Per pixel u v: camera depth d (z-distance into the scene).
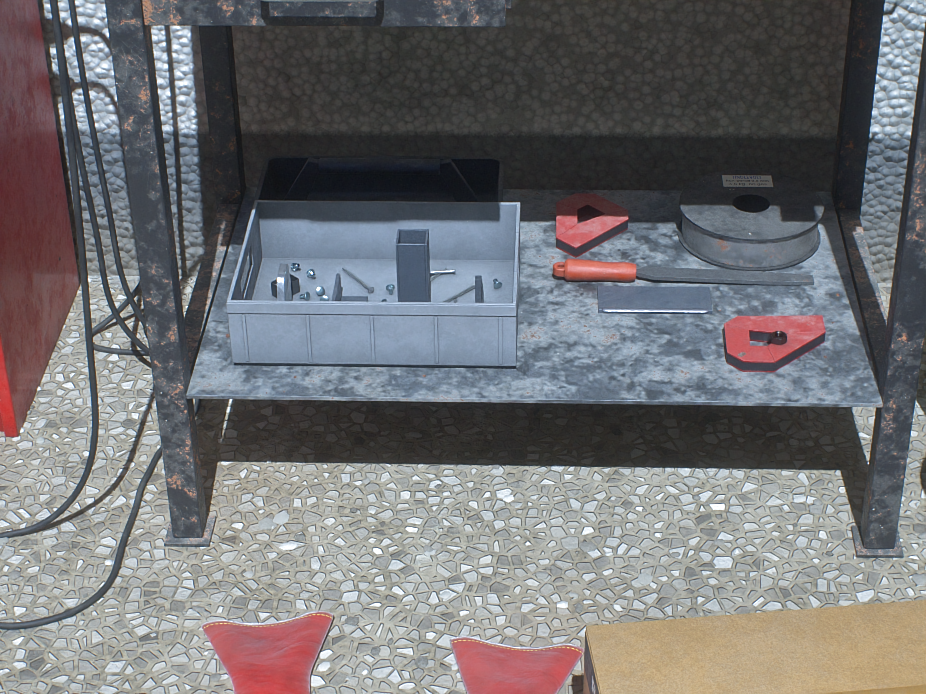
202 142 2.922
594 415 2.717
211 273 2.616
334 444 2.667
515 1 2.771
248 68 2.849
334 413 2.730
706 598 2.383
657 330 2.467
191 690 2.258
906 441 2.352
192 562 2.456
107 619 2.366
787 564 2.436
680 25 2.779
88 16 2.812
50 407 2.753
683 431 2.681
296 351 2.389
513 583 2.412
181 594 2.404
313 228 2.584
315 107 2.879
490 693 2.212
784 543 2.471
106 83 2.871
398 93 2.861
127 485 2.595
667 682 1.901
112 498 2.572
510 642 2.320
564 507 2.541
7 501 2.569
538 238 2.671
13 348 2.661
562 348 2.435
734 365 2.391
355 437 2.681
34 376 2.772
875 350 2.432
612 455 2.636
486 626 2.345
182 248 3.026
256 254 2.559
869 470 2.413
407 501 2.557
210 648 2.319
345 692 2.252
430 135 2.898
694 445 2.653
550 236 2.675
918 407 2.722
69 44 2.838
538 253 2.636
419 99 2.865
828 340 2.442
